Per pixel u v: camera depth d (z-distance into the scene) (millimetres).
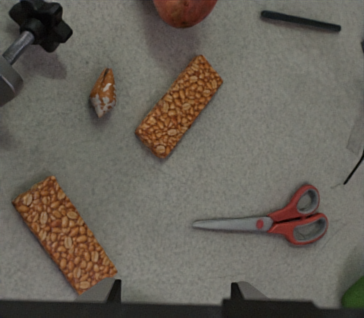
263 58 609
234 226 578
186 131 550
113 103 476
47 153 466
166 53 535
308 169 654
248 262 601
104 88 475
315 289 665
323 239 672
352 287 680
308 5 650
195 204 558
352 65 699
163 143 517
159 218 533
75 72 480
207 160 566
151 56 525
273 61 618
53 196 455
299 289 649
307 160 653
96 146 493
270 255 620
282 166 629
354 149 704
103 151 497
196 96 539
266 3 610
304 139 650
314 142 660
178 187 545
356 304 665
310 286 660
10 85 374
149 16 523
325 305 676
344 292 697
